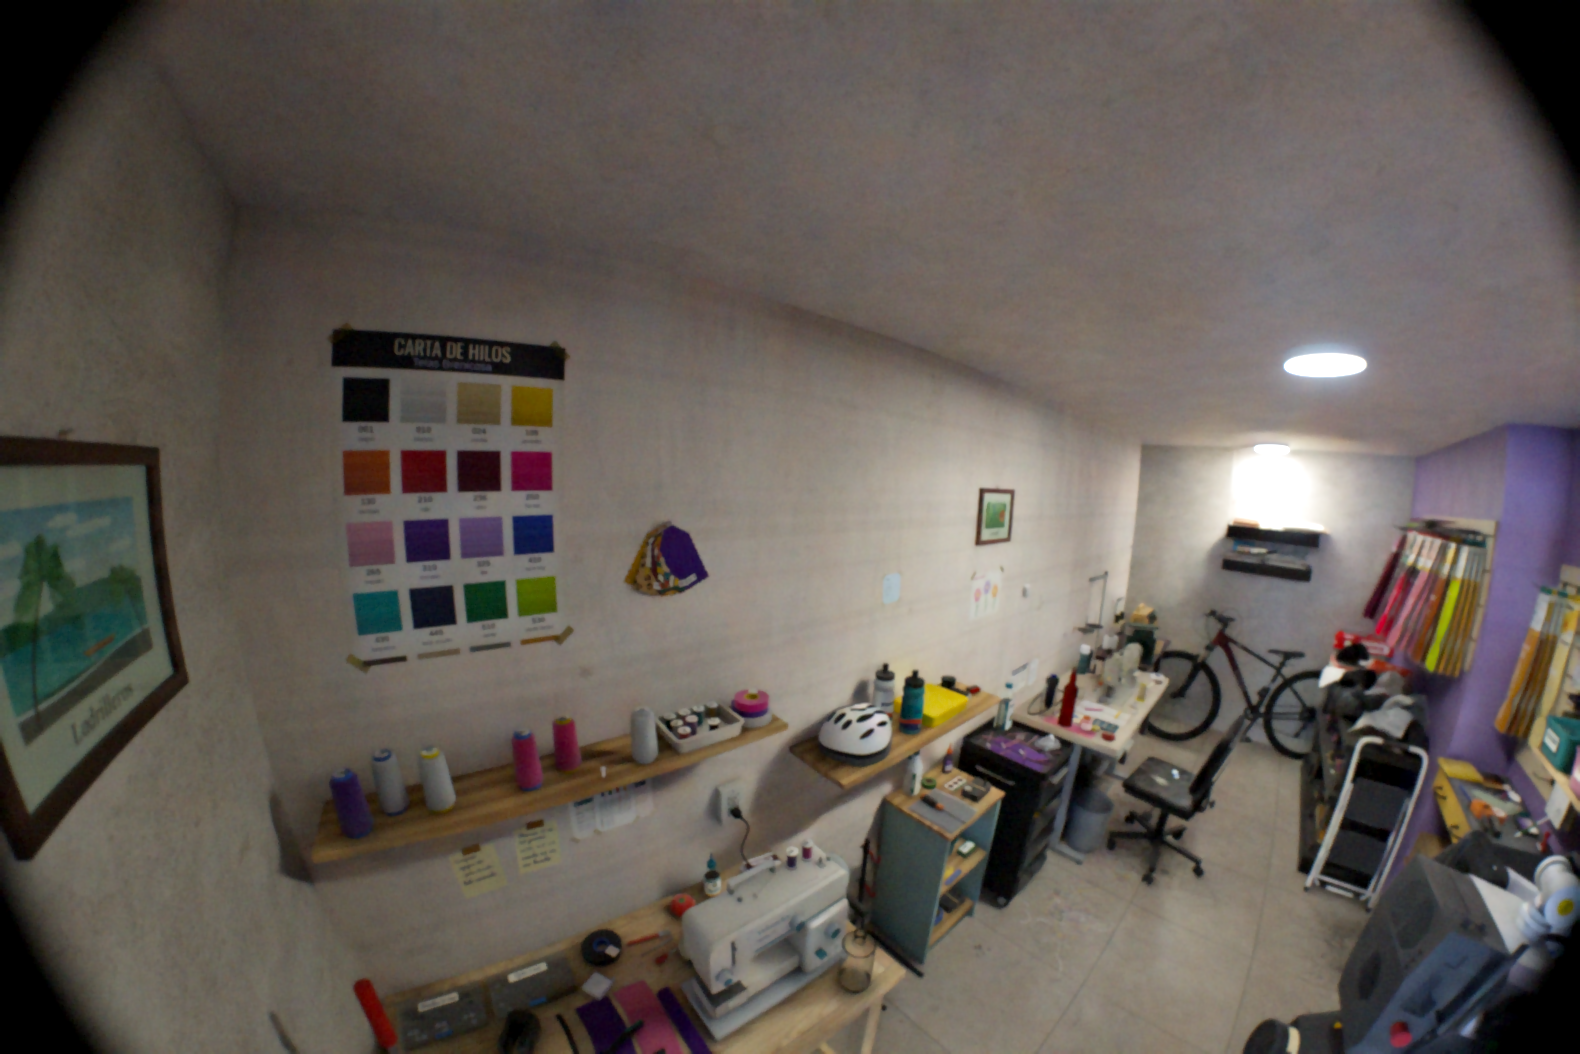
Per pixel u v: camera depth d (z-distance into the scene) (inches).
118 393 10.94
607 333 36.56
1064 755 71.90
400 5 10.23
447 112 16.85
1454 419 45.55
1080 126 17.89
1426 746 52.02
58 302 6.54
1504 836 26.35
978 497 74.62
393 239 25.67
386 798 26.55
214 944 11.77
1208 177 18.93
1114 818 95.28
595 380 36.59
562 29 13.41
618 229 31.07
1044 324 47.22
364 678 28.36
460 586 32.19
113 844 7.99
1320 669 106.13
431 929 31.61
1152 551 147.17
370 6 9.77
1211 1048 40.41
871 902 72.70
